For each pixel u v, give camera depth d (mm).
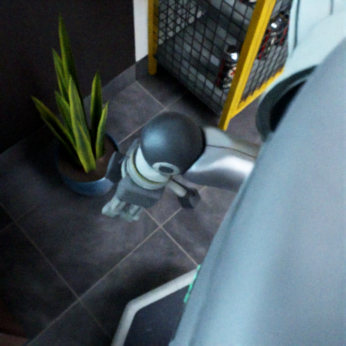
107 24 1287
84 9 1171
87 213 1389
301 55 235
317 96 144
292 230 118
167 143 432
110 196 1421
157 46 1483
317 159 129
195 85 1454
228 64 1371
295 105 151
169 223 1390
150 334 995
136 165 501
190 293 265
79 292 1276
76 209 1393
